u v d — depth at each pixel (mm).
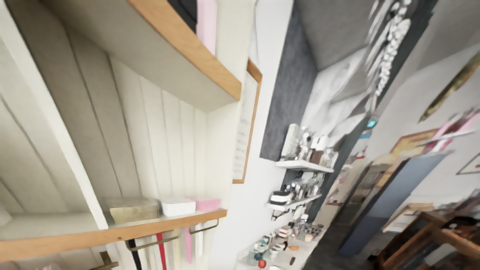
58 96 322
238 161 804
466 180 4620
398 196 2944
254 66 638
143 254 579
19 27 286
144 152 450
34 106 310
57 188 363
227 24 423
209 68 342
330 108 1503
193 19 305
